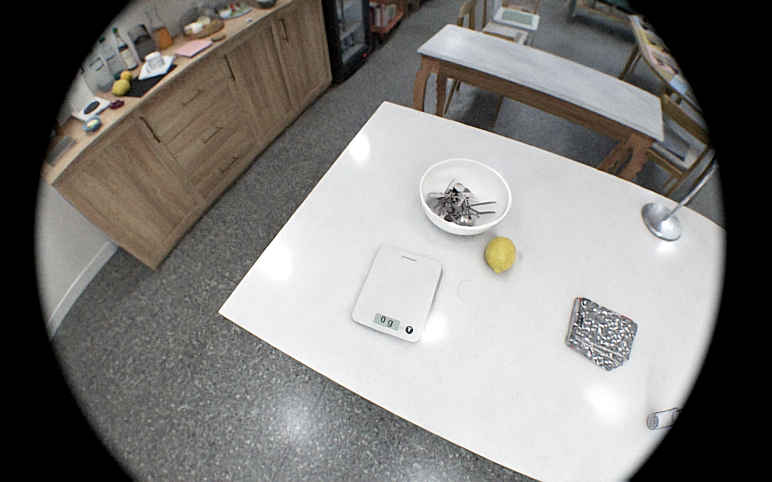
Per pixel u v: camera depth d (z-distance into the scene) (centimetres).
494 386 63.0
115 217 141.9
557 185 92.7
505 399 61.6
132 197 147.2
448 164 84.7
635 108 127.4
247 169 223.8
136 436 129.7
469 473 124.4
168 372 147.7
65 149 112.0
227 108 181.9
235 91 182.0
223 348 155.1
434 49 151.6
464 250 80.8
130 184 143.5
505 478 122.4
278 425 136.0
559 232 83.5
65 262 155.8
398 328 68.4
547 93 134.1
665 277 75.2
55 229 143.8
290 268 78.7
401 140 104.1
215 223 198.0
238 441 131.7
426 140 104.0
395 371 65.2
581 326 67.5
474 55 148.4
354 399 142.3
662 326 68.0
